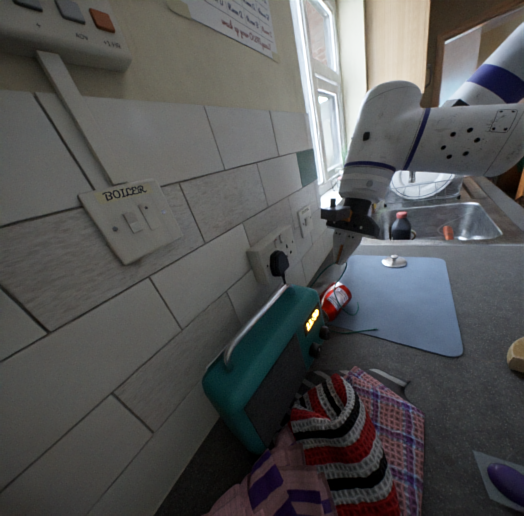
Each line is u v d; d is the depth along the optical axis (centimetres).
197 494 27.4
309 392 33.6
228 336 36.8
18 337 16.8
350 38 119.7
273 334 30.1
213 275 33.3
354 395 27.8
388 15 111.4
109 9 19.0
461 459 23.6
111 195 20.8
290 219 53.8
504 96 33.2
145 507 26.0
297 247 57.9
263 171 43.2
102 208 20.3
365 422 25.0
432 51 216.4
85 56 18.5
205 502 26.5
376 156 34.2
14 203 16.3
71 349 19.5
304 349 34.4
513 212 68.6
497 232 62.3
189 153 28.8
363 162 35.3
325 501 22.2
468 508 20.6
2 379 16.2
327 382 33.1
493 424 25.4
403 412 26.8
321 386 33.2
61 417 19.1
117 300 22.4
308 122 60.0
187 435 30.7
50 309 18.2
